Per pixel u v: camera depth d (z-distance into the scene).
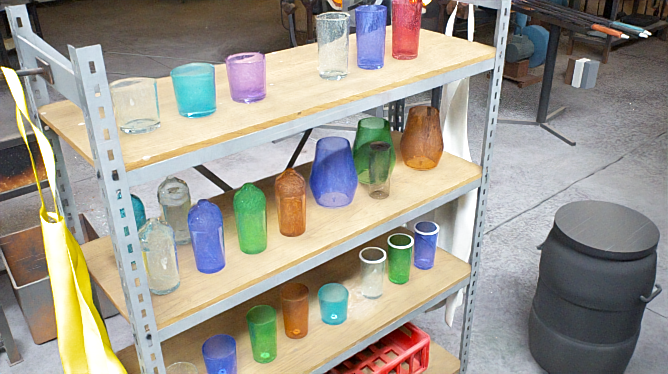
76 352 1.362
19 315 2.763
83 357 1.383
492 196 3.658
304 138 1.841
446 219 2.128
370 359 2.201
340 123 4.678
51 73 1.082
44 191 3.786
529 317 2.705
